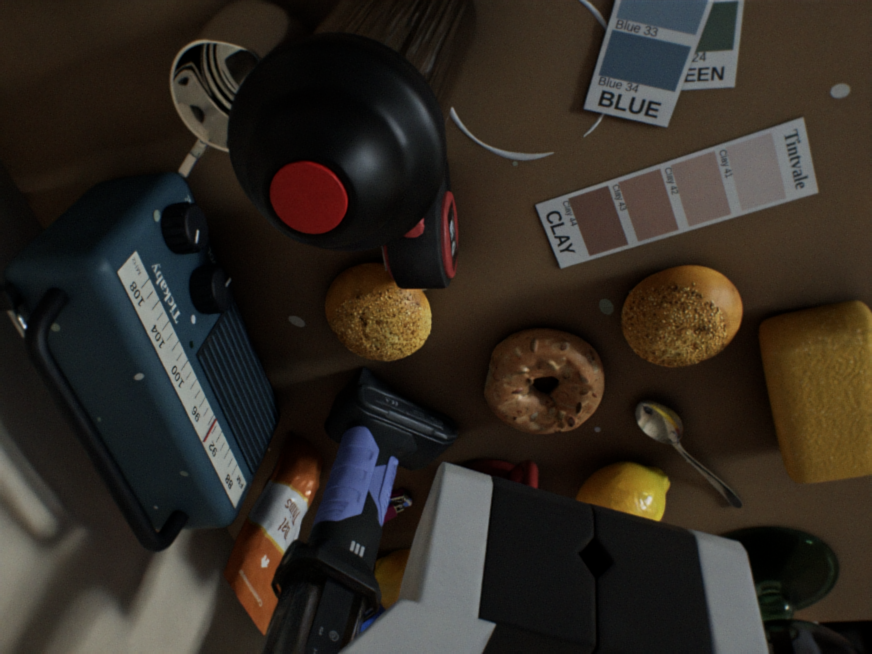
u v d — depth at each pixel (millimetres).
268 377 638
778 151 473
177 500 542
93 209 496
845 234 498
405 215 310
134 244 468
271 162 274
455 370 606
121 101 517
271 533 603
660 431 605
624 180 498
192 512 548
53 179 559
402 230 318
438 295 569
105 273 444
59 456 602
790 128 464
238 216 555
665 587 69
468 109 487
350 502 528
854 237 498
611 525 73
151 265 483
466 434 643
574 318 563
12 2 489
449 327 583
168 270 500
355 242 320
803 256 511
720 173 486
